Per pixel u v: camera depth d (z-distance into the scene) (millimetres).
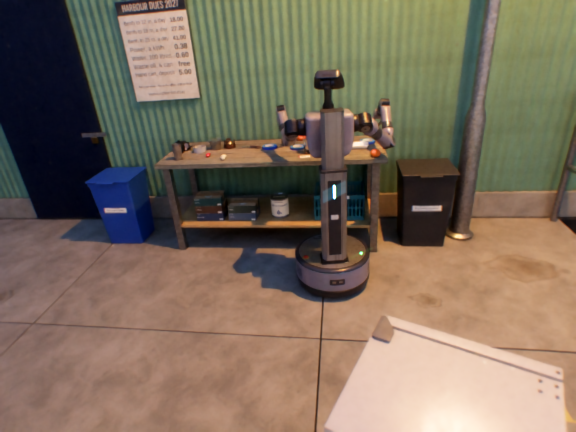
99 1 3194
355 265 2565
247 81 3315
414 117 3227
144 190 3599
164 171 3120
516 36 2866
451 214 3541
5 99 3689
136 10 3154
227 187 3800
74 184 4004
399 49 3017
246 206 3246
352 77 3161
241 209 3265
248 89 3343
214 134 3566
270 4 3014
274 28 3084
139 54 3310
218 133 3559
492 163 3304
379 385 1026
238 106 3414
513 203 3407
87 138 3742
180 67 3306
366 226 3067
